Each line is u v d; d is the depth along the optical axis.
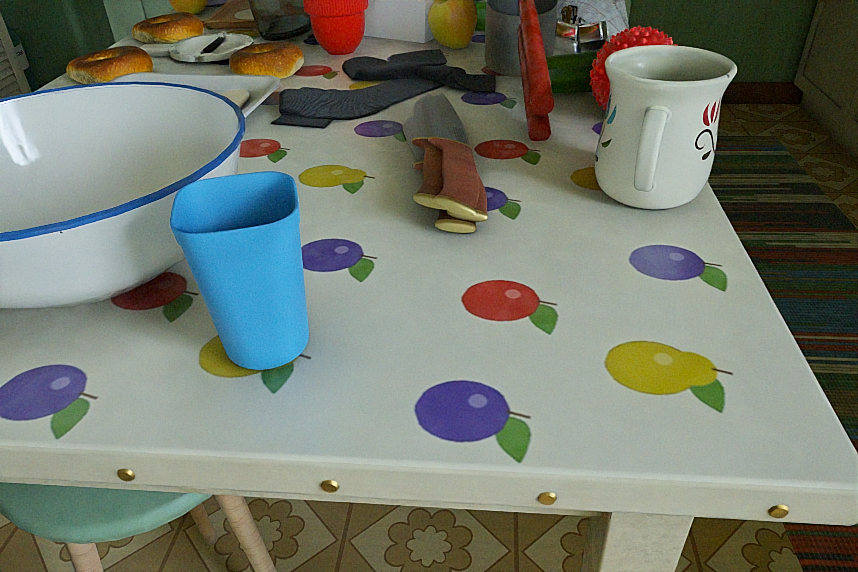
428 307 0.429
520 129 0.663
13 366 0.396
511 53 0.775
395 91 0.759
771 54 2.633
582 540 1.137
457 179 0.504
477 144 0.637
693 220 0.506
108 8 2.482
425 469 0.326
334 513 1.199
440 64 0.809
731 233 0.489
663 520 0.412
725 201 2.078
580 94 0.738
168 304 0.441
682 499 0.319
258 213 0.381
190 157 0.545
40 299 0.388
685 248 0.475
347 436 0.341
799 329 1.564
